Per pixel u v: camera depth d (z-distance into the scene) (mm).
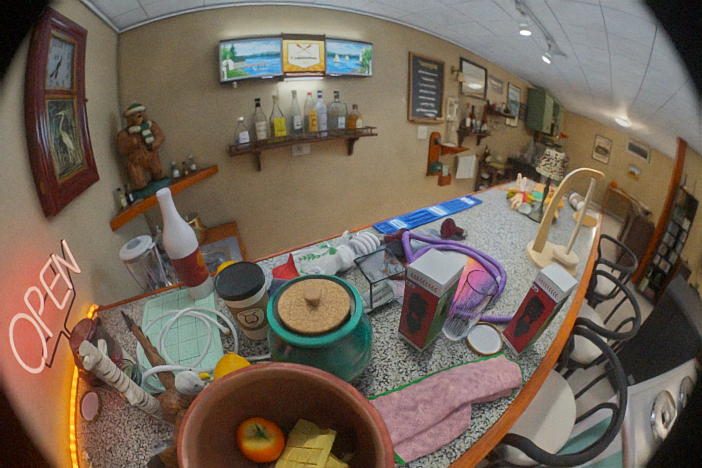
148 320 427
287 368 187
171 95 909
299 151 1483
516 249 675
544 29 709
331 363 281
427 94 1751
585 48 627
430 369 368
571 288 269
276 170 1471
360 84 1454
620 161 2780
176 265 443
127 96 750
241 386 184
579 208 920
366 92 1506
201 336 417
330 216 1858
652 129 985
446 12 987
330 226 1903
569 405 359
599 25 304
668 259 867
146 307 462
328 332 282
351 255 590
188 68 883
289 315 292
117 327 386
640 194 2423
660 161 1601
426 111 1832
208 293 518
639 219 1446
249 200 1467
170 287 536
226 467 150
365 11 1144
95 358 105
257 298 375
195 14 713
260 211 1543
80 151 398
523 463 280
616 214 3227
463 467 197
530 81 2331
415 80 1628
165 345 379
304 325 278
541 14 561
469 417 252
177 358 359
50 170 236
